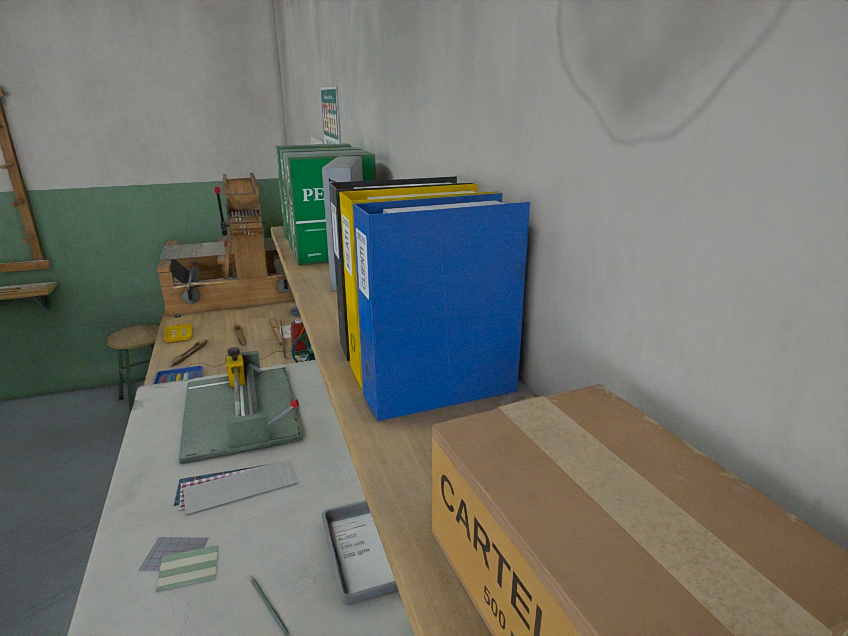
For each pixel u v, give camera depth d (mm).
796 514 396
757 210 394
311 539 1193
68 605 2076
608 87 528
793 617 290
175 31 3073
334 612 1025
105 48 2996
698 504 371
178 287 2787
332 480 1375
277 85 3341
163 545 1176
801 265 368
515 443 436
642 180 501
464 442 438
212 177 3405
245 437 1471
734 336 427
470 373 708
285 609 1031
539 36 629
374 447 631
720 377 445
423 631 415
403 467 597
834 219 344
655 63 468
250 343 2510
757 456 421
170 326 2641
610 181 543
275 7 3116
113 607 1037
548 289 682
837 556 329
